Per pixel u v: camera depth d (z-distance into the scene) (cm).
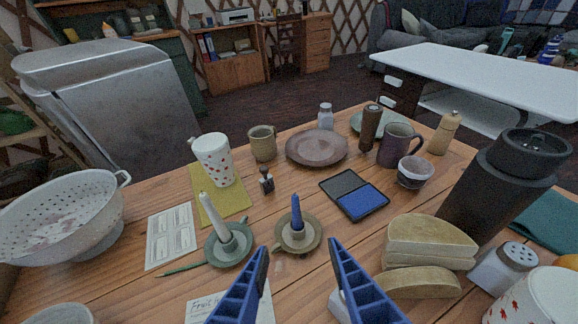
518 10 294.8
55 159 213.6
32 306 38.9
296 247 42.6
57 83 95.1
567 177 143.1
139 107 121.4
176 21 265.5
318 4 350.3
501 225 33.9
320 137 70.7
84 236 38.3
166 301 37.6
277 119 237.8
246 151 69.9
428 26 239.9
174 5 260.0
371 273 38.3
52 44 195.5
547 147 28.8
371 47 293.6
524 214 42.6
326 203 51.0
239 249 43.3
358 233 44.4
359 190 51.4
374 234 43.9
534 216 42.3
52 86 94.4
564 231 40.7
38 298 39.9
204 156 48.2
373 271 38.5
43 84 92.3
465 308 33.3
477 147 173.8
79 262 44.7
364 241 43.0
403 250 34.3
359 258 40.5
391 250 34.6
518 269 29.5
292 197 36.3
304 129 77.2
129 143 125.1
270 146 61.1
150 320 35.6
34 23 181.7
